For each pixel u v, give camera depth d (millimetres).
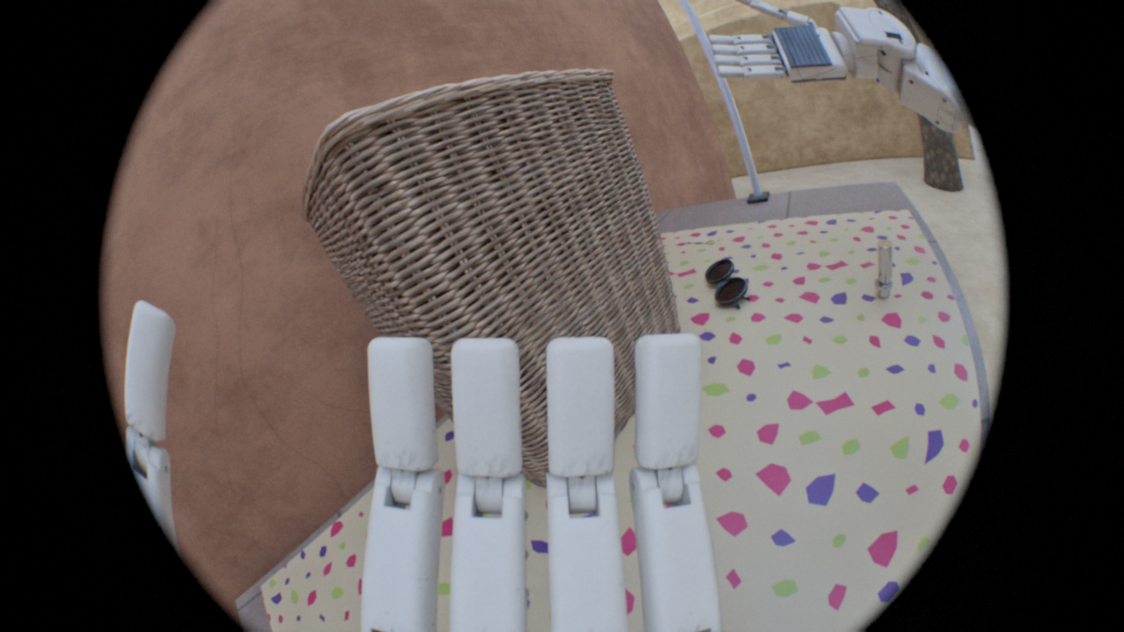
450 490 357
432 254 195
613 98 336
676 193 1315
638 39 1215
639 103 1154
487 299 221
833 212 529
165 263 255
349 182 169
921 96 144
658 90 1288
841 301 333
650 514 59
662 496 64
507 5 712
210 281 324
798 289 401
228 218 342
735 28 2690
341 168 164
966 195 991
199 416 288
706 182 1592
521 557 53
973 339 138
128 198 161
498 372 65
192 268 298
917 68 121
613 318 319
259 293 387
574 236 280
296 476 400
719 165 1791
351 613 201
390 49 511
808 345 311
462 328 213
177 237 271
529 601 201
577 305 283
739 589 146
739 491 220
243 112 331
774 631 100
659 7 1475
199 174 290
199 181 292
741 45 291
